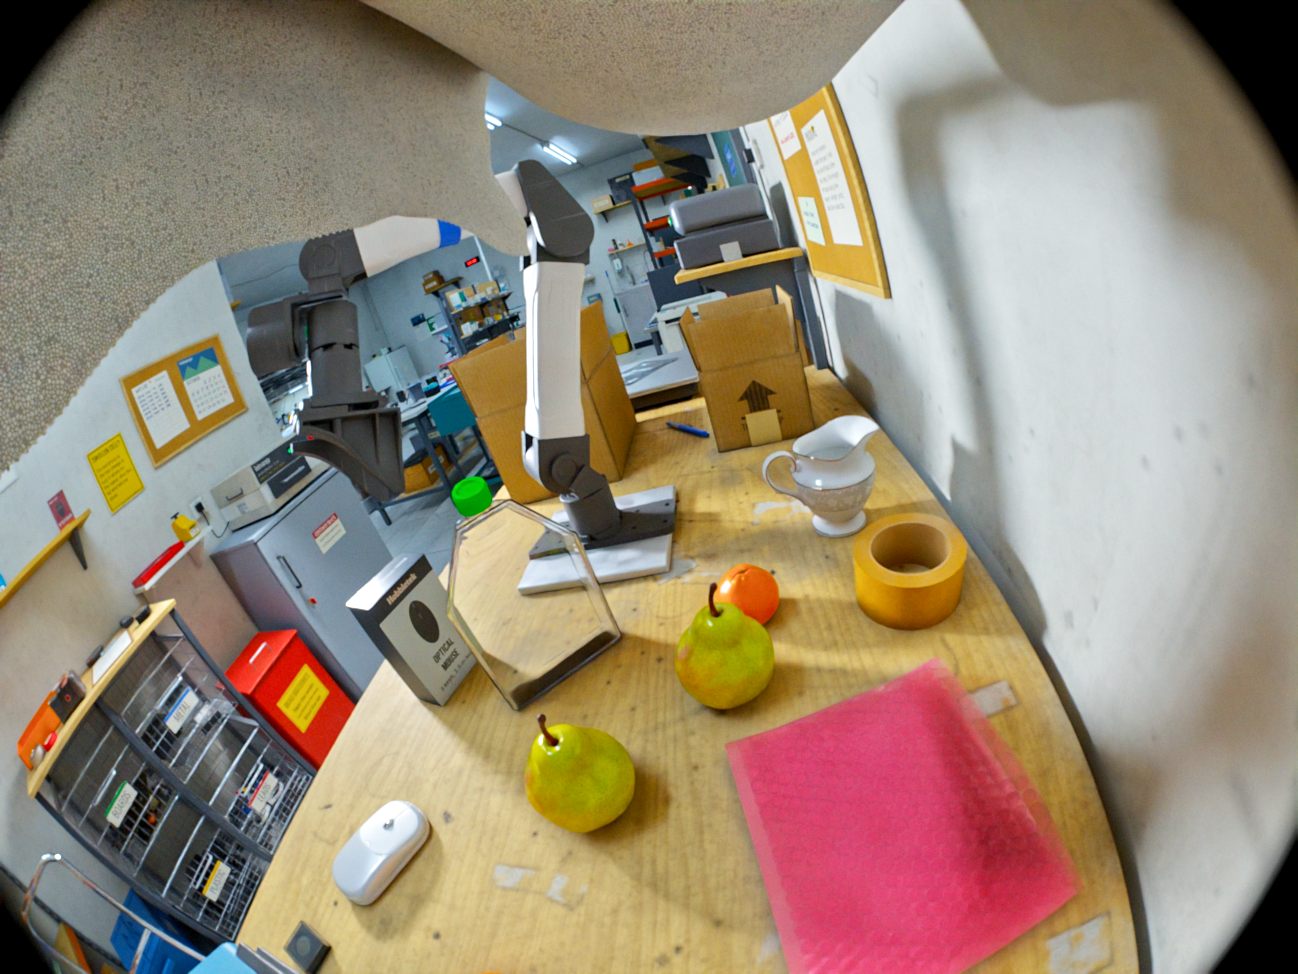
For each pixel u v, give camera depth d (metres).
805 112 0.482
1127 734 0.151
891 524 0.399
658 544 0.566
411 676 0.429
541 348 0.502
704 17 0.080
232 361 1.695
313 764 1.415
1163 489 0.130
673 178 3.121
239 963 0.109
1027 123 0.137
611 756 0.286
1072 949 0.084
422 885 0.265
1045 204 0.162
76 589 0.817
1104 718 0.181
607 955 0.201
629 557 0.561
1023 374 0.260
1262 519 0.057
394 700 0.471
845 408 0.760
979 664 0.290
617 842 0.276
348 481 1.898
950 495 0.467
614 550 0.584
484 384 0.716
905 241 0.394
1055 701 0.229
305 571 1.577
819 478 0.452
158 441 1.275
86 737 0.683
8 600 0.482
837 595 0.415
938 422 0.461
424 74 0.167
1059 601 0.253
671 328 2.377
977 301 0.296
